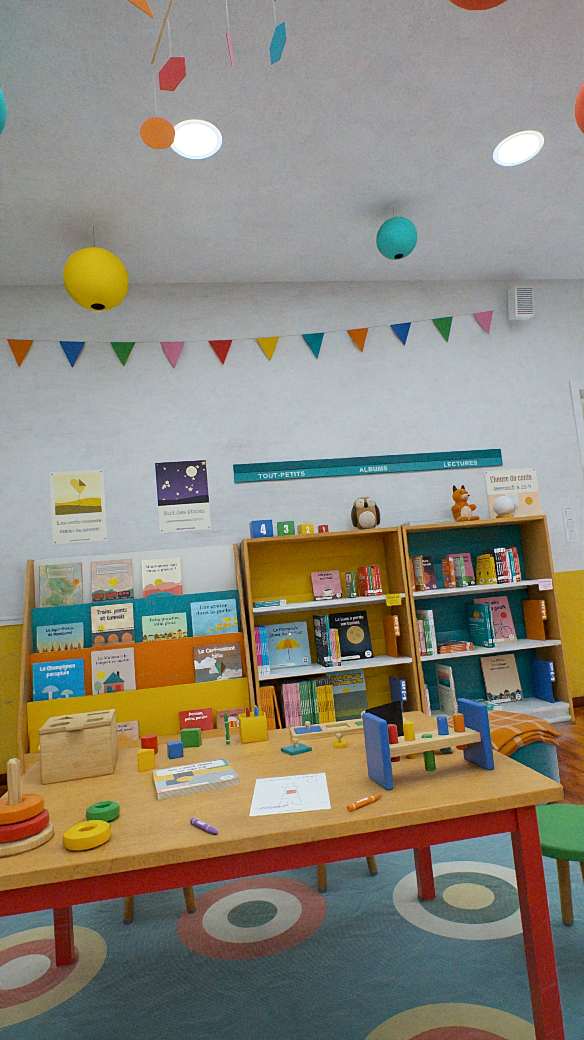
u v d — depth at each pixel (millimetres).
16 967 1528
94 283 2904
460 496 3621
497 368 3973
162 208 2991
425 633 3378
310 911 1670
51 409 3508
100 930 1670
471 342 3968
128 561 3410
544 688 3559
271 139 2599
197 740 1619
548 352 4045
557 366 4042
